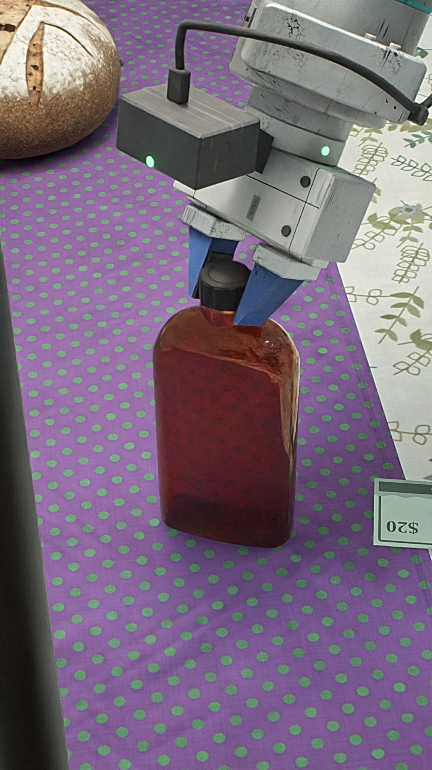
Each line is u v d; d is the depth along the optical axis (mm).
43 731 315
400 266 1225
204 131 739
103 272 1220
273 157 820
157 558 966
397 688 881
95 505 1005
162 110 757
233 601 936
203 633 916
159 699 876
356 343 1143
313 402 1088
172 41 1548
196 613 928
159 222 1278
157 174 1340
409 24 789
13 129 1301
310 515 996
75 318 1171
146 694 879
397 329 1158
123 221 1280
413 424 1069
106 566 961
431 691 879
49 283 1209
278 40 724
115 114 1427
